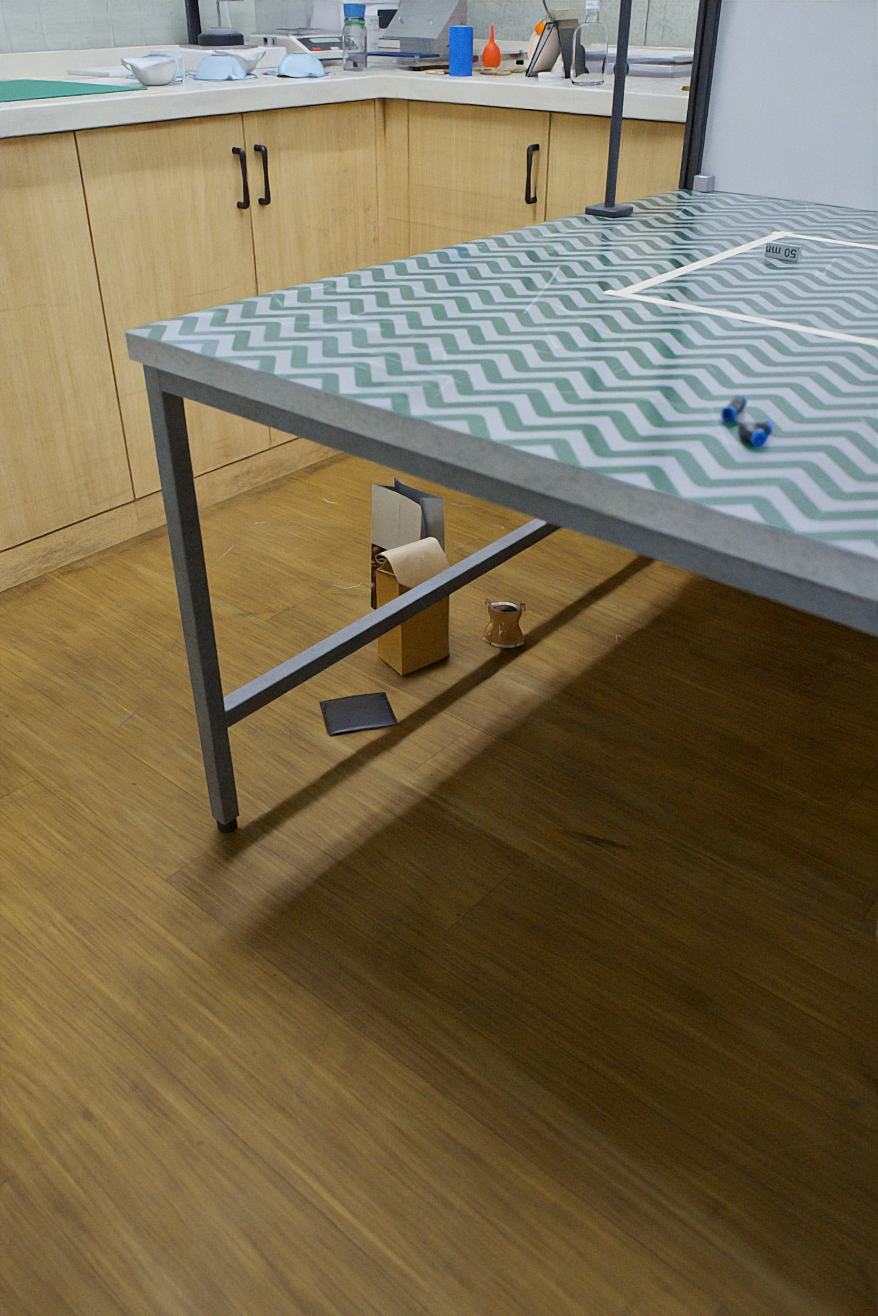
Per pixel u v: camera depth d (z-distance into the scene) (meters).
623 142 2.138
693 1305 0.999
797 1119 1.166
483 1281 1.019
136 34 2.632
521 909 1.434
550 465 0.853
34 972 1.339
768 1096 1.191
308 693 1.867
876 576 0.711
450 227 2.516
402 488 1.974
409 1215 1.075
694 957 1.363
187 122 2.111
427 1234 1.058
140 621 2.075
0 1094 1.190
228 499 2.563
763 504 0.777
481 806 1.613
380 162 2.549
